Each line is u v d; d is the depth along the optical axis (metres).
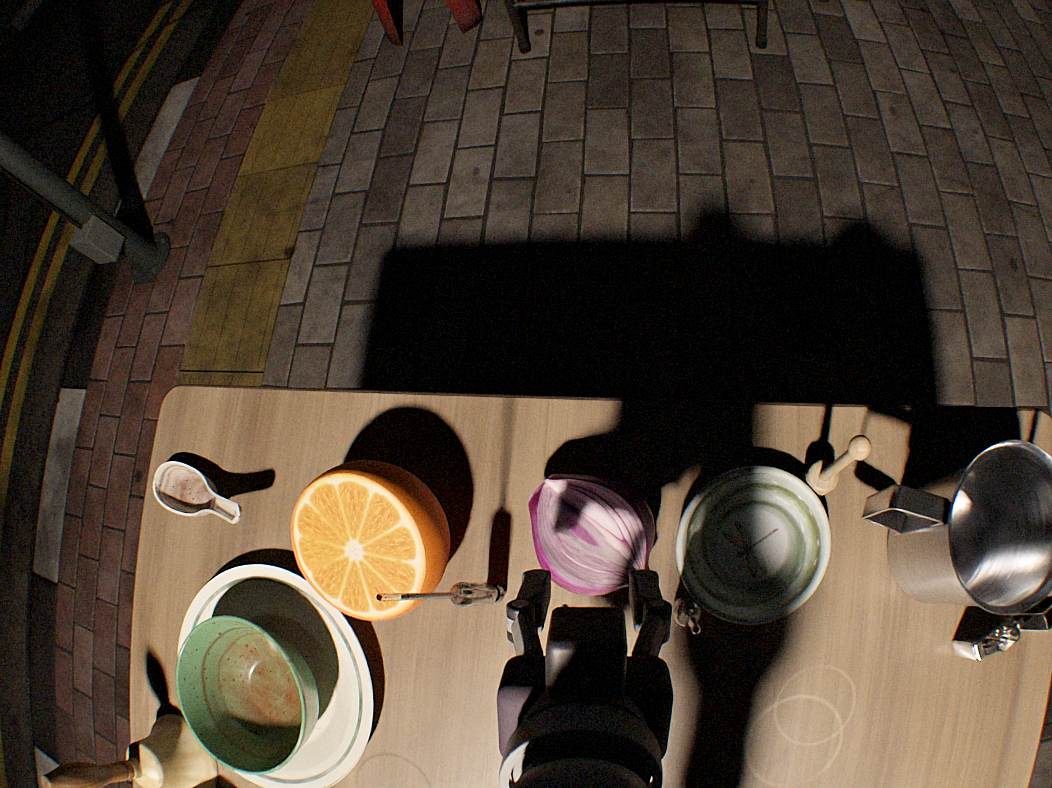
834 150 1.243
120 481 1.421
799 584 0.340
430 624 0.398
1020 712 0.276
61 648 1.326
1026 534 0.269
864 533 0.351
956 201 1.137
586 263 1.291
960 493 0.339
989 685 0.292
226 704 0.385
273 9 1.927
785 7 1.404
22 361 1.700
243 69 1.829
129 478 1.416
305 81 1.709
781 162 1.263
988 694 0.290
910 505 0.263
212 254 1.567
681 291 1.229
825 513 0.341
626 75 1.429
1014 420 0.341
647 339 1.213
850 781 0.300
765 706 0.334
